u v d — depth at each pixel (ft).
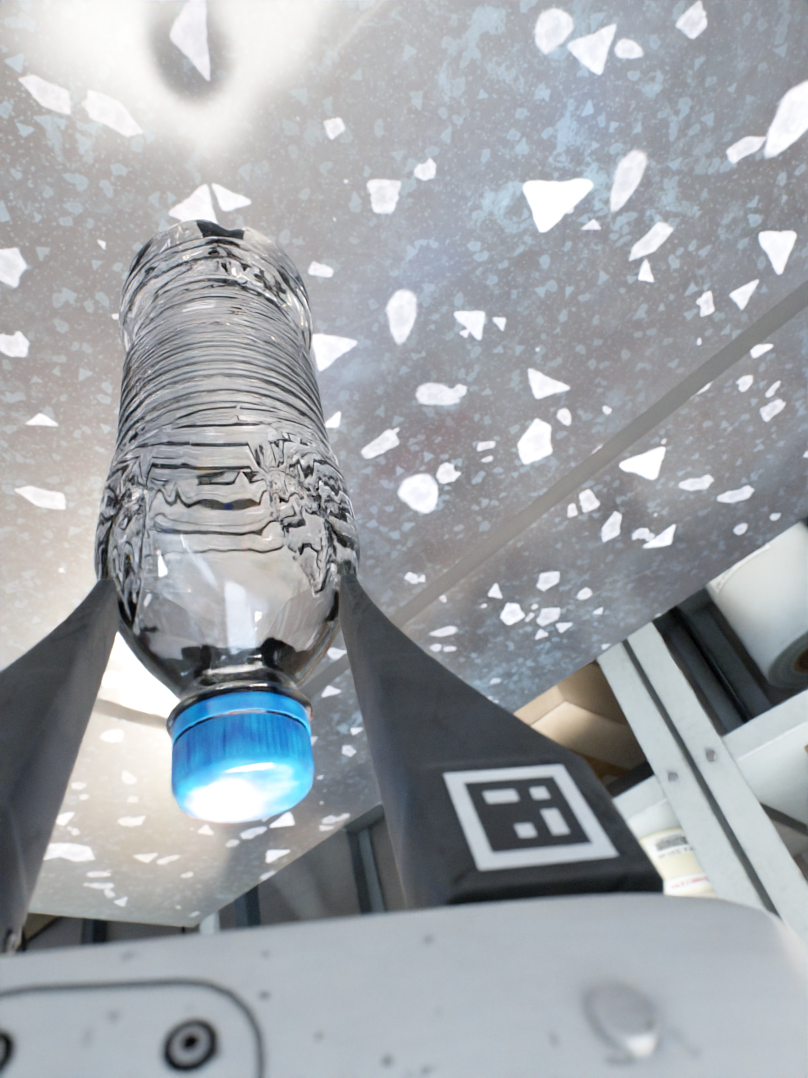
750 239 1.748
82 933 7.378
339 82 1.338
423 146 1.445
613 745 3.749
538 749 0.355
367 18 1.280
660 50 1.416
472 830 0.300
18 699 0.378
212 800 0.492
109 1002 0.203
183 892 3.636
